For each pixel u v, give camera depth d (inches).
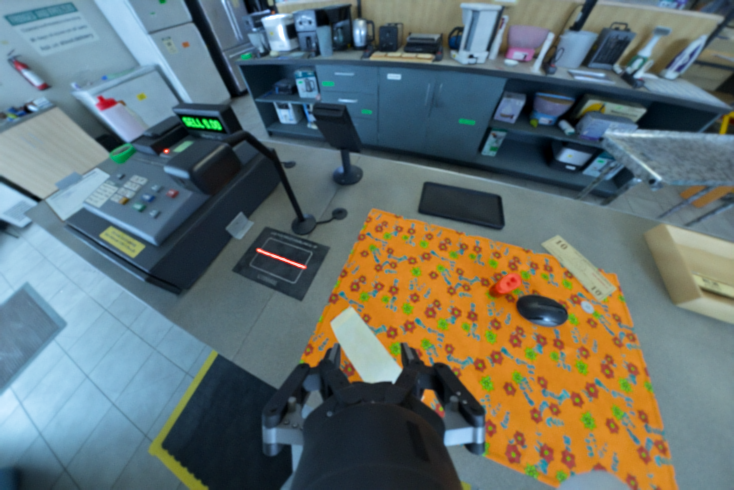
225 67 130.77
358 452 2.54
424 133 73.23
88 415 37.83
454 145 72.55
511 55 55.13
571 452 9.71
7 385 40.84
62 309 52.77
